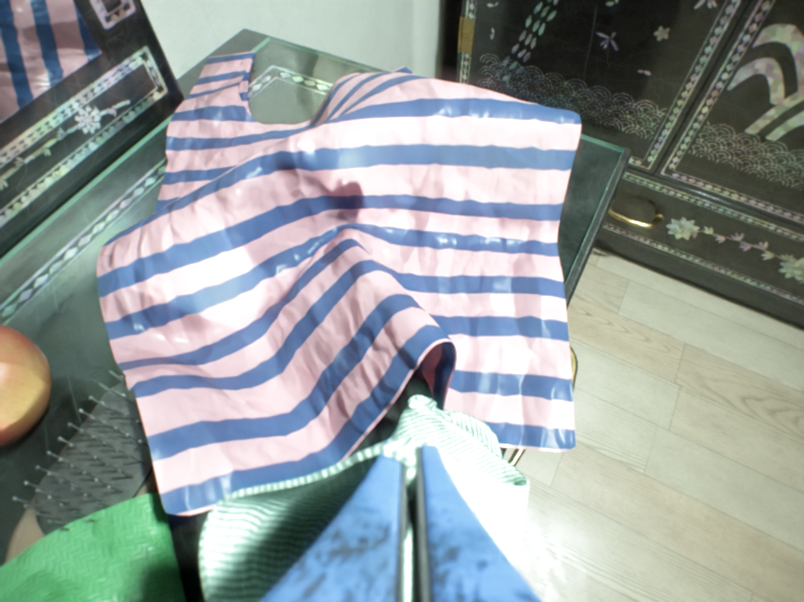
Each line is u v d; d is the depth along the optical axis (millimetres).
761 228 913
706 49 730
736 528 872
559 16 804
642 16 741
